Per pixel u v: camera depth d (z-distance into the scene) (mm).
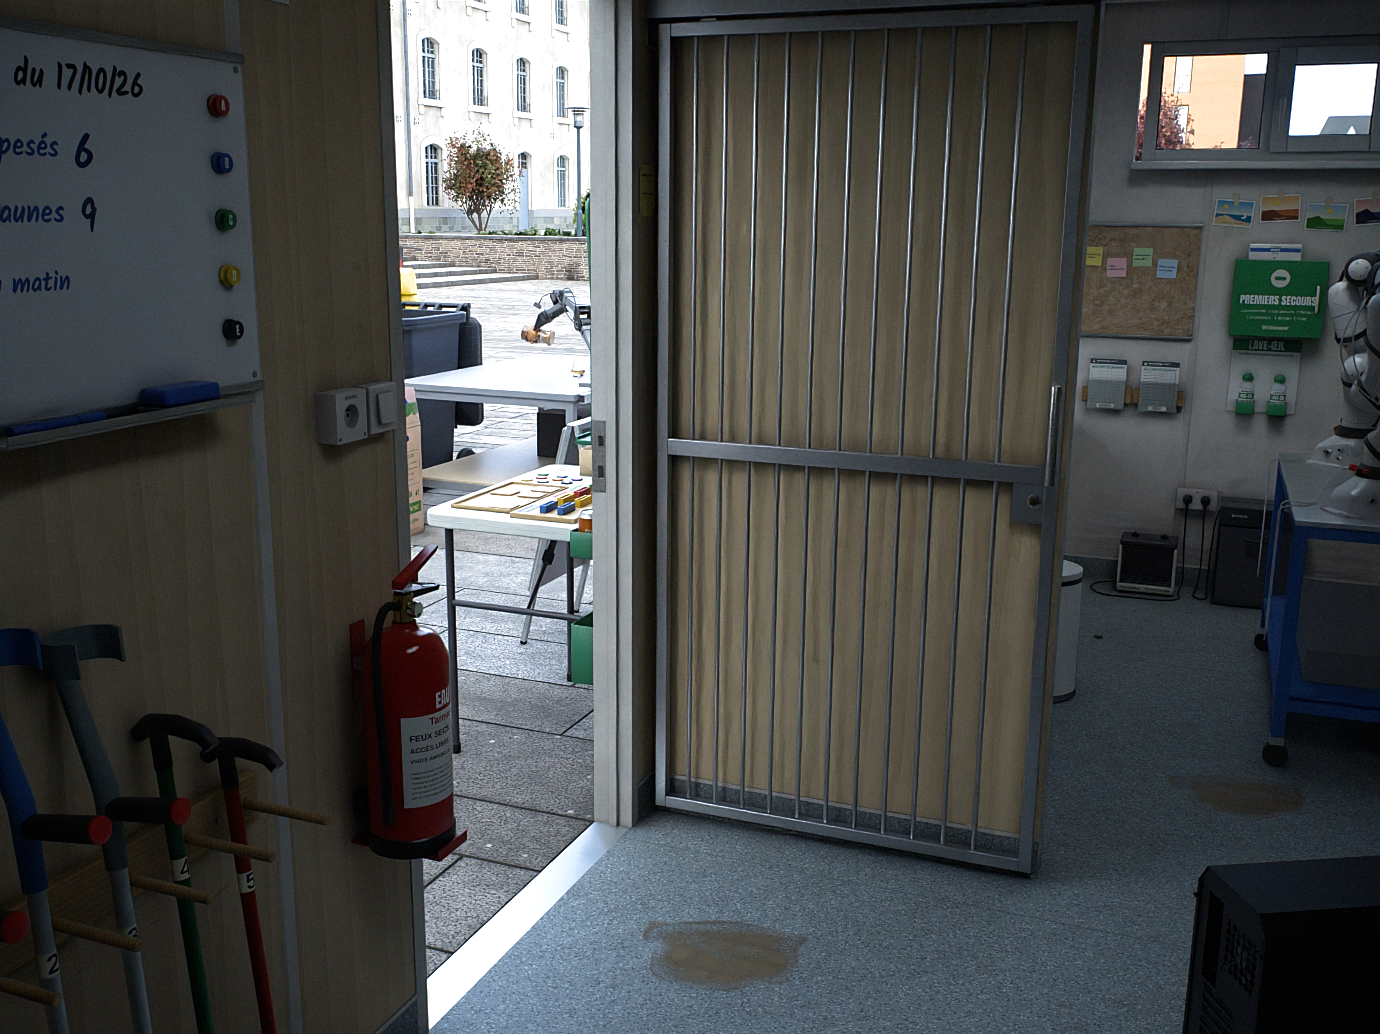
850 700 3368
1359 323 4468
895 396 3165
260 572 2048
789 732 3450
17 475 1617
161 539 1849
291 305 2059
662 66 3166
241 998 2102
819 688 3393
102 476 1741
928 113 3005
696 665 3511
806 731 3431
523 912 3097
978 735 3226
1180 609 5506
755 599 3408
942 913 3109
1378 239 5269
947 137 2967
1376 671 3944
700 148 3219
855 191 3101
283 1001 2203
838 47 3049
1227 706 4429
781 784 3489
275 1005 2184
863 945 2971
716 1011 2722
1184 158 5492
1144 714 4352
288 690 2139
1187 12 5355
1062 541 3120
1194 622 5333
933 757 3317
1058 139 2914
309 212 2078
